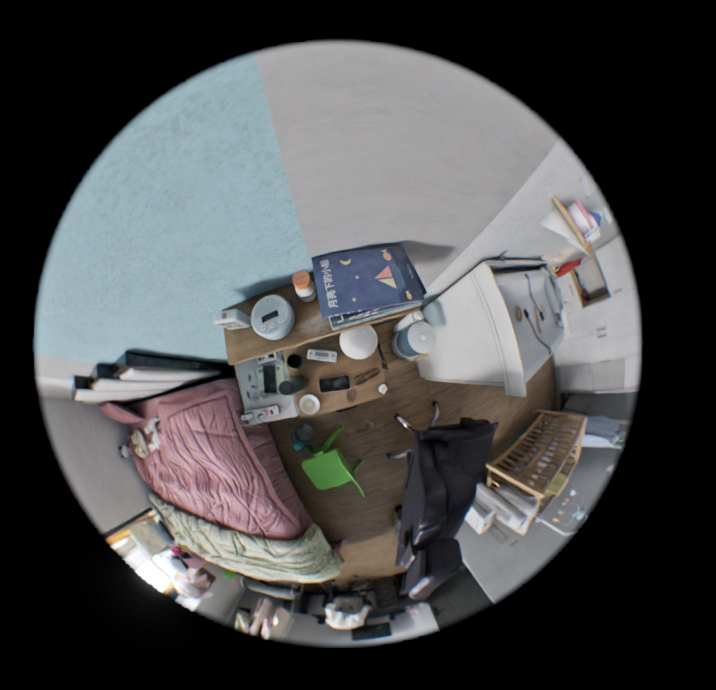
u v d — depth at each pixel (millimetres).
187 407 689
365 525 1089
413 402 1290
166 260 159
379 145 106
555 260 498
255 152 87
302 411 800
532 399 1219
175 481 650
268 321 326
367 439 1253
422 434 670
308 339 364
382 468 1206
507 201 164
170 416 654
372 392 809
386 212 233
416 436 743
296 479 1198
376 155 122
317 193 172
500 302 425
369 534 1059
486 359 564
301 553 535
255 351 362
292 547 543
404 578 130
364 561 947
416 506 349
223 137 53
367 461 1221
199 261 204
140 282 153
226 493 642
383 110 55
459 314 685
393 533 1047
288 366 834
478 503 769
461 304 650
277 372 920
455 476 348
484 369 585
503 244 355
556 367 1179
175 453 633
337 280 304
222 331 509
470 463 670
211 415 707
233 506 653
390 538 1032
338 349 842
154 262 145
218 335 527
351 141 100
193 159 58
